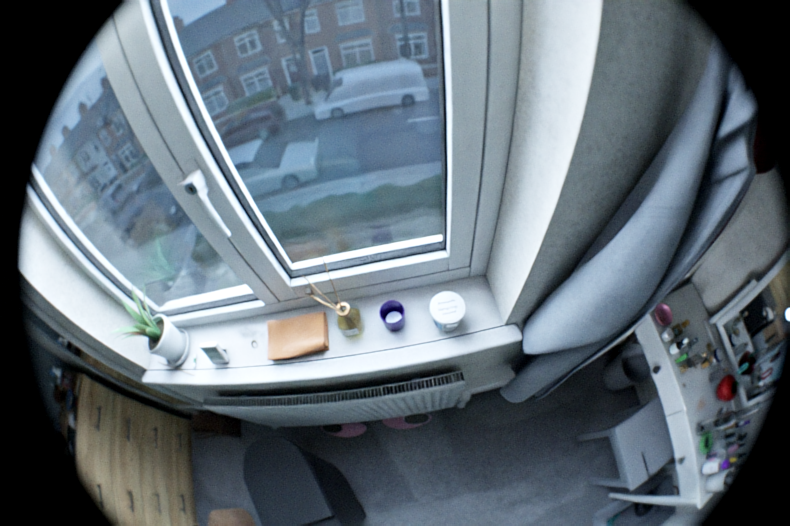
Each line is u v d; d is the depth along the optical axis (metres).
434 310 0.635
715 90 0.107
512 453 1.181
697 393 0.541
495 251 0.645
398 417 1.324
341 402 0.806
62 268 0.329
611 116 0.233
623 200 0.355
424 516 1.033
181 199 0.389
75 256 0.370
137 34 0.139
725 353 0.562
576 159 0.285
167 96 0.242
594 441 1.118
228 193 0.422
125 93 0.198
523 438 1.219
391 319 0.685
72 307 0.358
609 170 0.302
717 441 0.392
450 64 0.314
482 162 0.465
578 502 0.928
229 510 0.914
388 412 1.075
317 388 0.891
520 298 0.561
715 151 0.153
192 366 0.655
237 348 0.687
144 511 0.554
